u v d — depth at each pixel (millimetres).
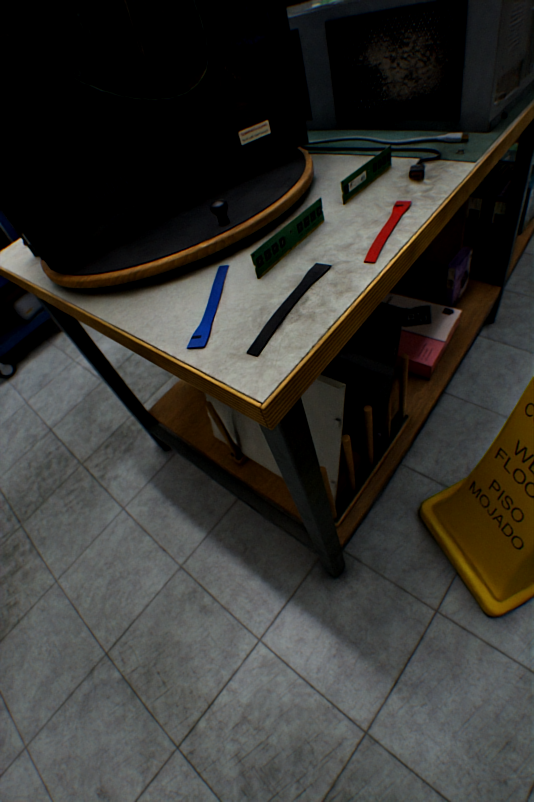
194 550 1038
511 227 1015
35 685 883
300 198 513
